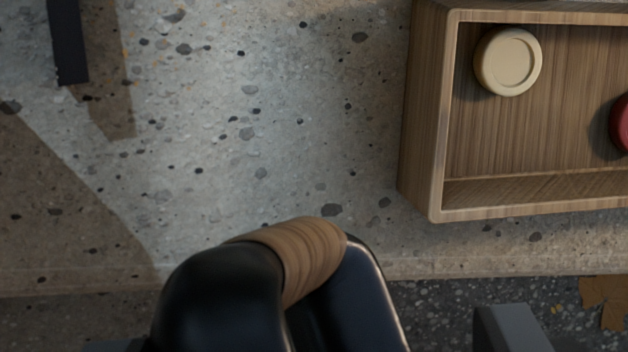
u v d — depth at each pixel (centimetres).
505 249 49.9
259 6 41.9
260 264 11.6
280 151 43.3
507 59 46.6
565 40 49.2
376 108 45.2
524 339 10.9
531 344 10.7
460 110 46.8
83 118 39.2
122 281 41.1
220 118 41.8
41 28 38.0
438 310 134.2
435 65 42.3
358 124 44.9
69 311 68.8
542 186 47.7
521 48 46.9
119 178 40.2
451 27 41.5
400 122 45.9
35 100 38.3
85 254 40.0
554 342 11.8
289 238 13.7
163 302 11.0
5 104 37.8
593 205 46.6
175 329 10.7
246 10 41.6
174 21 40.3
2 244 38.5
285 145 43.4
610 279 147.7
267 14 42.1
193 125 41.3
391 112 45.6
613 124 50.7
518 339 10.9
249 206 43.0
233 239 12.8
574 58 49.6
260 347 10.8
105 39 39.1
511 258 50.2
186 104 41.0
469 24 46.4
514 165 48.8
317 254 14.7
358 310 17.0
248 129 42.4
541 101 49.0
